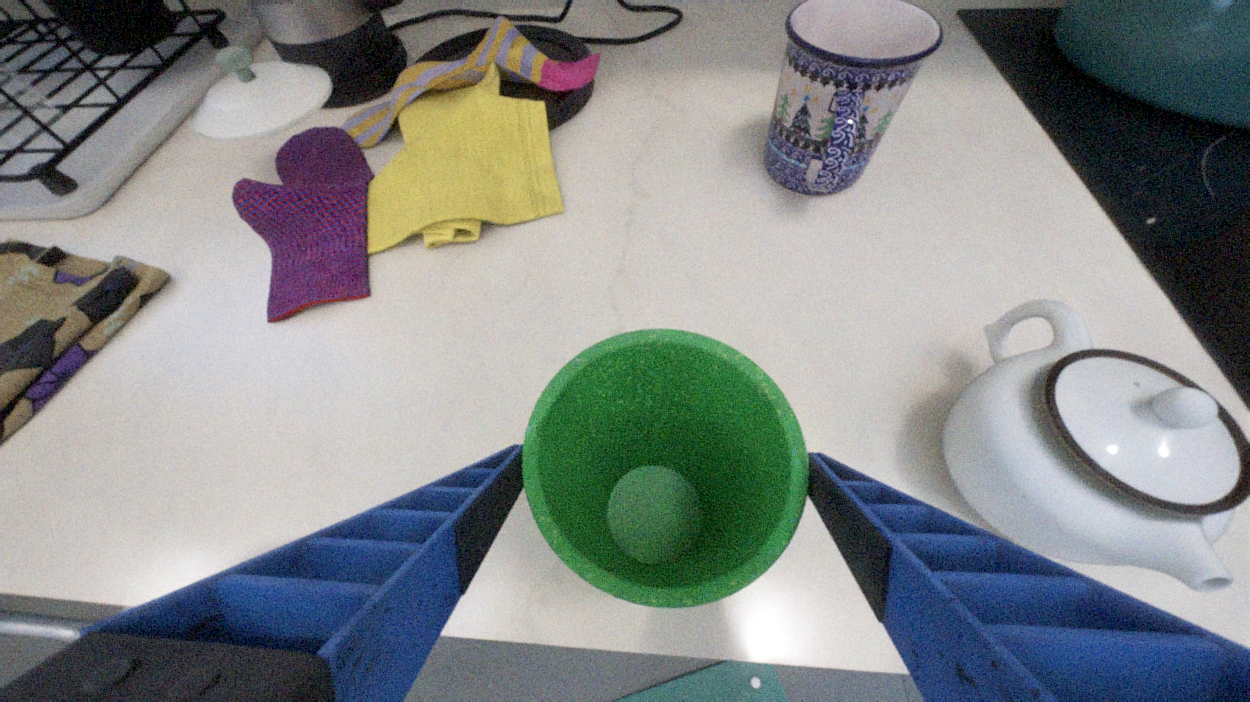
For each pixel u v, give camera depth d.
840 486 0.108
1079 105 0.373
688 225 0.326
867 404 0.246
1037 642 0.060
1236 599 0.189
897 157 0.355
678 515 0.214
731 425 0.166
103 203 0.379
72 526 0.233
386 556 0.083
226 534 0.227
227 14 0.562
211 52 0.516
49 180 0.371
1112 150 0.340
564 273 0.308
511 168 0.363
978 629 0.061
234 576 0.074
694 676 0.909
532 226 0.335
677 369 0.164
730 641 0.192
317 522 0.227
